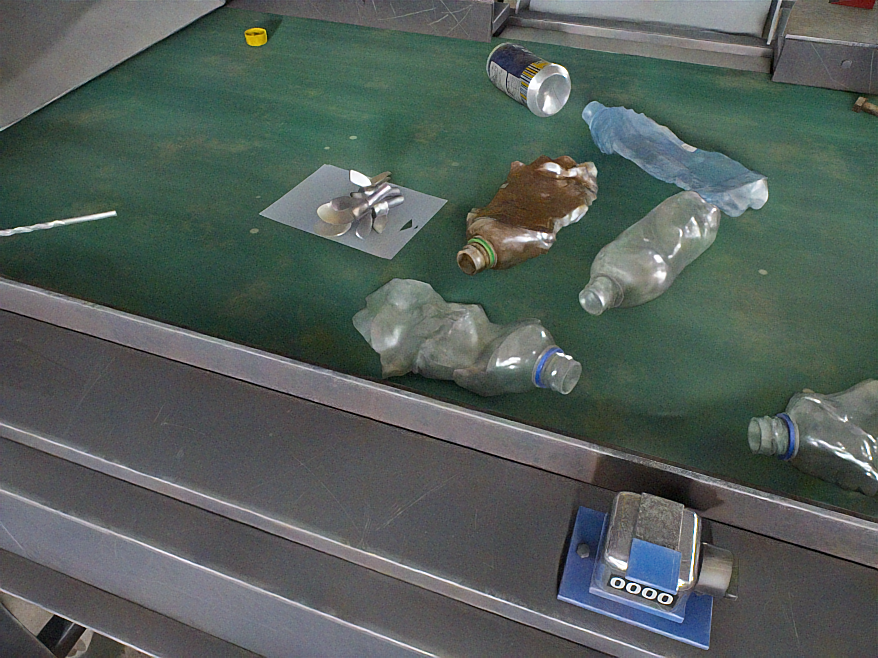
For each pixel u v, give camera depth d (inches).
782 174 29.41
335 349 21.69
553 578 14.86
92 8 36.30
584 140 31.67
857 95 35.09
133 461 17.14
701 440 19.02
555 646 14.49
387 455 17.25
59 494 17.26
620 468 15.83
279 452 17.33
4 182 29.11
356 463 17.08
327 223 26.48
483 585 14.74
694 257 25.14
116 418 18.15
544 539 15.54
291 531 15.97
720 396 20.20
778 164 30.03
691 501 15.71
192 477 16.79
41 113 33.85
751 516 15.32
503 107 34.19
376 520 15.91
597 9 43.43
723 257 25.14
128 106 34.39
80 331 20.54
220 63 38.32
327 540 15.59
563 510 16.09
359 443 17.53
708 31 41.77
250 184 28.94
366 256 25.24
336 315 22.87
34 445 18.18
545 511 16.07
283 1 42.89
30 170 29.83
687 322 22.57
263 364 18.22
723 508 15.47
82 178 29.33
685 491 15.55
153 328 18.98
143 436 17.71
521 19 42.21
